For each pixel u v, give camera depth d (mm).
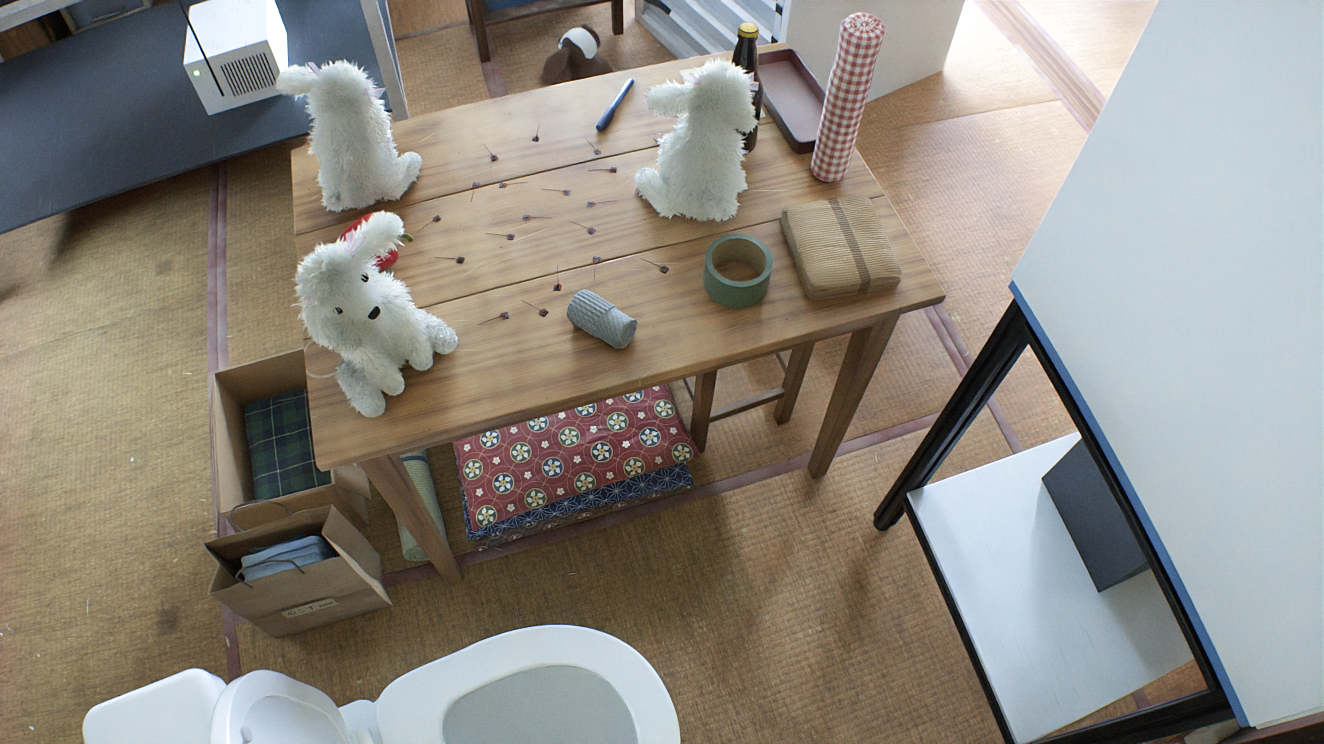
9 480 1726
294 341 1937
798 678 1534
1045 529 1445
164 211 2171
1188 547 761
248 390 1707
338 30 2224
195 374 1887
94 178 1937
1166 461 775
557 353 1095
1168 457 771
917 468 1428
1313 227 537
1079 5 2717
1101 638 1332
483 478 1572
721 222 1213
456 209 1228
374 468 1131
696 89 1050
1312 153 519
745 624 1591
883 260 1132
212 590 1309
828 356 1915
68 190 1918
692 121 1083
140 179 1928
